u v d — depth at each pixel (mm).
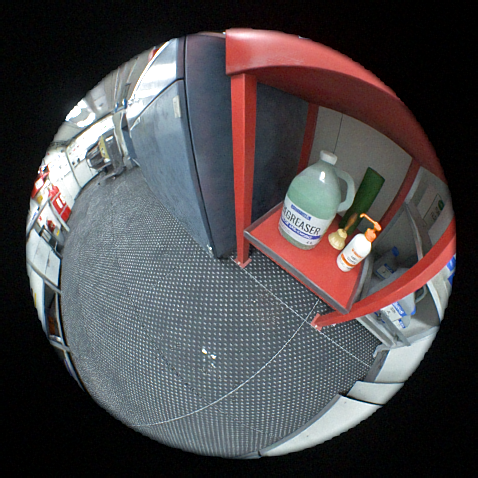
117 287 559
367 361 285
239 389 325
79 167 1600
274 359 408
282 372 367
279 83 145
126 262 660
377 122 110
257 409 249
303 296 566
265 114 289
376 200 431
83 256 662
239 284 611
